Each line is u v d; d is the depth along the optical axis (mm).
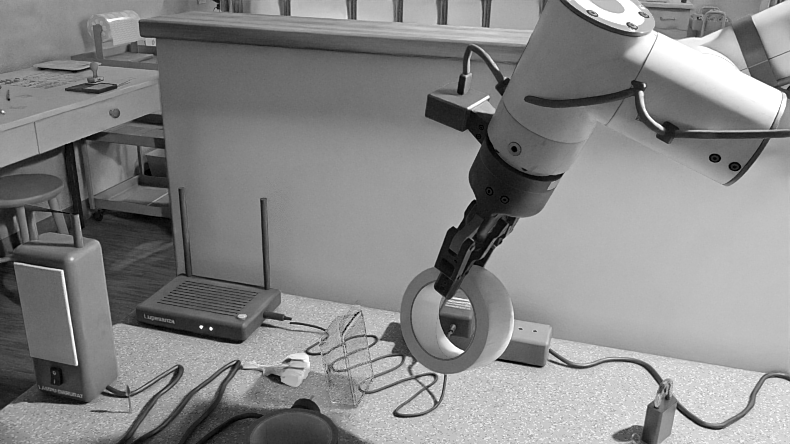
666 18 5746
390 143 1005
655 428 811
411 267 1062
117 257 3153
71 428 823
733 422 859
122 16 3320
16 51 3001
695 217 922
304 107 1023
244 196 1102
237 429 829
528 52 572
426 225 1032
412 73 962
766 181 883
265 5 2407
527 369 958
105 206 3476
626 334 1003
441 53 927
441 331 788
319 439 778
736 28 614
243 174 1089
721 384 936
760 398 910
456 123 647
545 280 1009
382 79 977
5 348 2461
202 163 1103
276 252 1120
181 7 4083
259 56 1016
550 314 1025
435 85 959
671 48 539
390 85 977
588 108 563
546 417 863
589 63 539
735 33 611
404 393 901
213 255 1156
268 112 1042
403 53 941
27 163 3136
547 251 994
